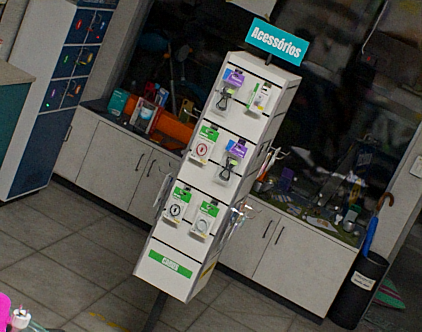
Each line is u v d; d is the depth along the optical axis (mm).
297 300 4865
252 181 3326
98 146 5092
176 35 6776
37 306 3752
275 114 3058
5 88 3874
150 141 5000
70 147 5154
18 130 4424
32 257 4180
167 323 4125
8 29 4245
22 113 4399
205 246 3191
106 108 5291
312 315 4907
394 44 4905
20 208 4677
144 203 5061
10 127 4117
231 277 5024
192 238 3202
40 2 4261
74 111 4827
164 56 6731
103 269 4392
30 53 4327
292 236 4809
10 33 4283
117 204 5118
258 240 4877
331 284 4786
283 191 5206
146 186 5038
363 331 5103
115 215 5179
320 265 4787
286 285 4870
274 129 3210
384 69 4946
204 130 3073
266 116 3041
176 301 4400
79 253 4452
